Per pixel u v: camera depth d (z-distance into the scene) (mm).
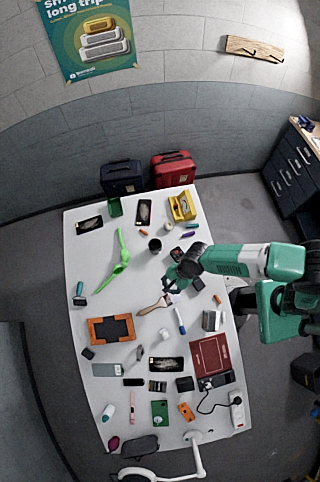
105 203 959
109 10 395
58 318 1527
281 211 1717
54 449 938
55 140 1102
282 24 415
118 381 678
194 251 473
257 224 1784
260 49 626
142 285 819
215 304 783
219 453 1016
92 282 827
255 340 1423
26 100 732
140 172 1393
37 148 1105
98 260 860
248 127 1322
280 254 313
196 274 486
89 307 790
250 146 1562
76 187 1669
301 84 839
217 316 655
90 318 759
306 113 1121
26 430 819
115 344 736
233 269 391
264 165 1889
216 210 1842
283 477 664
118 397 651
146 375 688
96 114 1012
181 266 525
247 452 980
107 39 556
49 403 1226
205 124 1266
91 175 1572
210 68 808
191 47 667
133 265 849
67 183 1578
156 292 808
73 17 378
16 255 1737
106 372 692
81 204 1907
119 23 480
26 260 1717
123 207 948
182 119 1195
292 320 646
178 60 748
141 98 975
